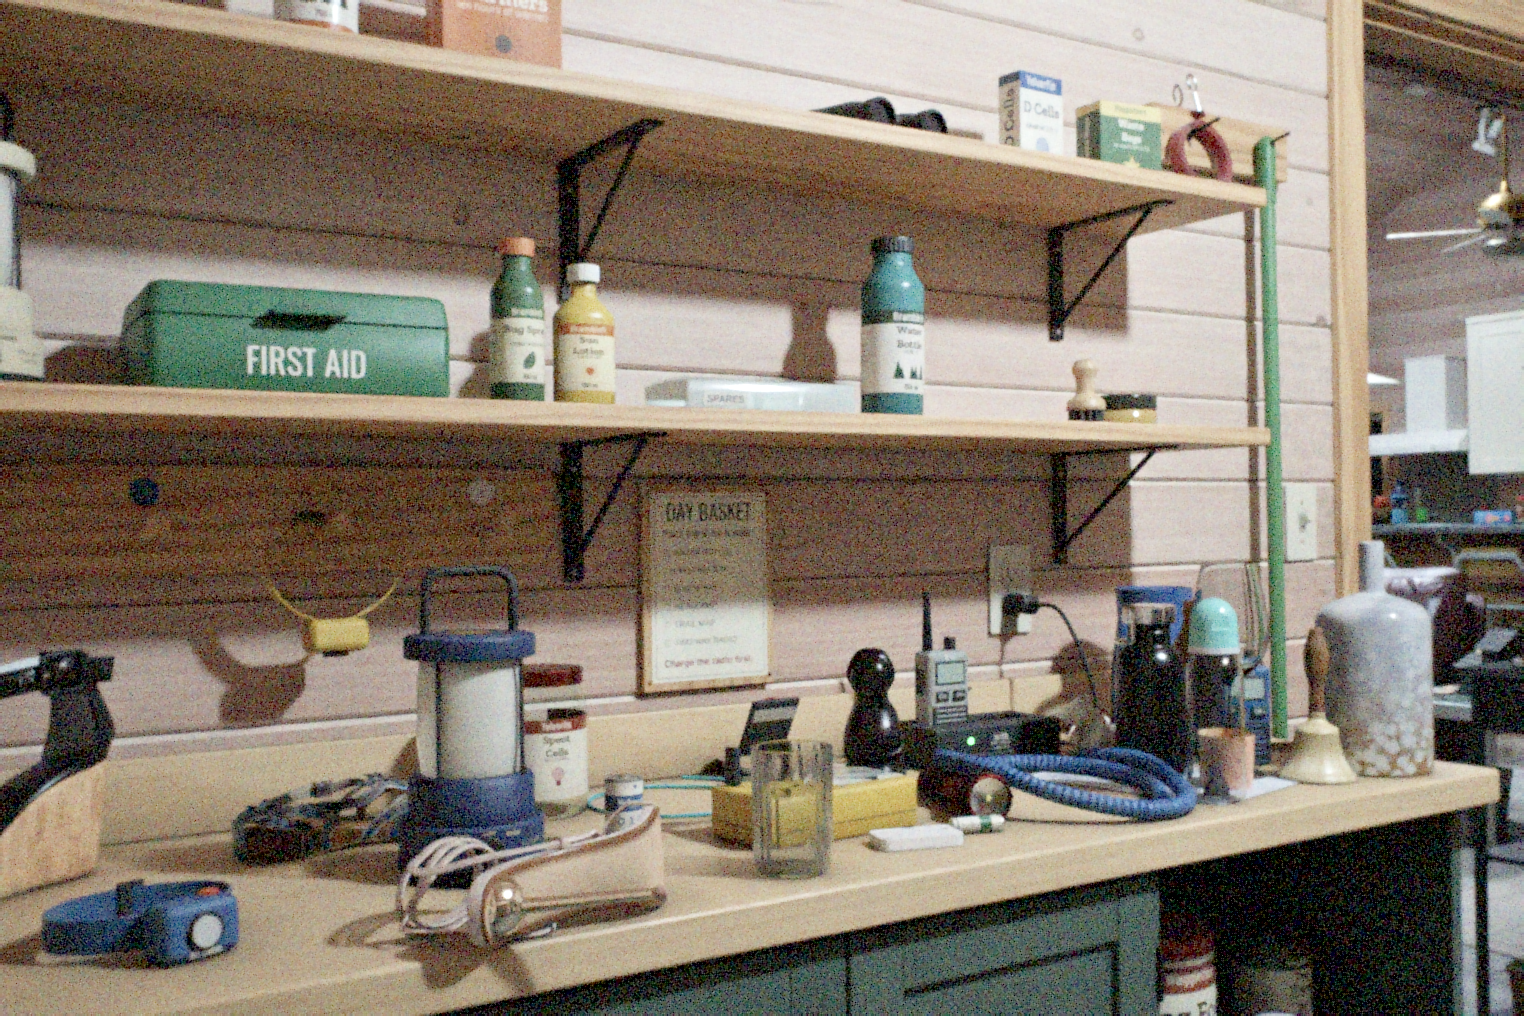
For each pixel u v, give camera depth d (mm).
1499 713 3188
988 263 1876
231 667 1364
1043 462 1923
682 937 1030
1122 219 1880
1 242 1125
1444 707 4962
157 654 1330
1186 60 2083
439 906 1065
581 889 994
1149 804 1320
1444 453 10336
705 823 1349
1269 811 1374
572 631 1553
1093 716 1636
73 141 1298
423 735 1148
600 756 1548
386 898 1091
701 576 1626
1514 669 3156
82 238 1301
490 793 1132
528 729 1363
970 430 1549
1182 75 2078
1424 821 1621
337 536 1398
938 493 1826
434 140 1452
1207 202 1786
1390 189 10407
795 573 1708
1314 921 1743
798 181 1647
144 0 1112
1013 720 1670
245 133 1378
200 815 1330
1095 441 1658
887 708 1478
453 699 1134
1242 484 2137
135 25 1112
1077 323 1960
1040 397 1922
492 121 1387
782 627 1697
